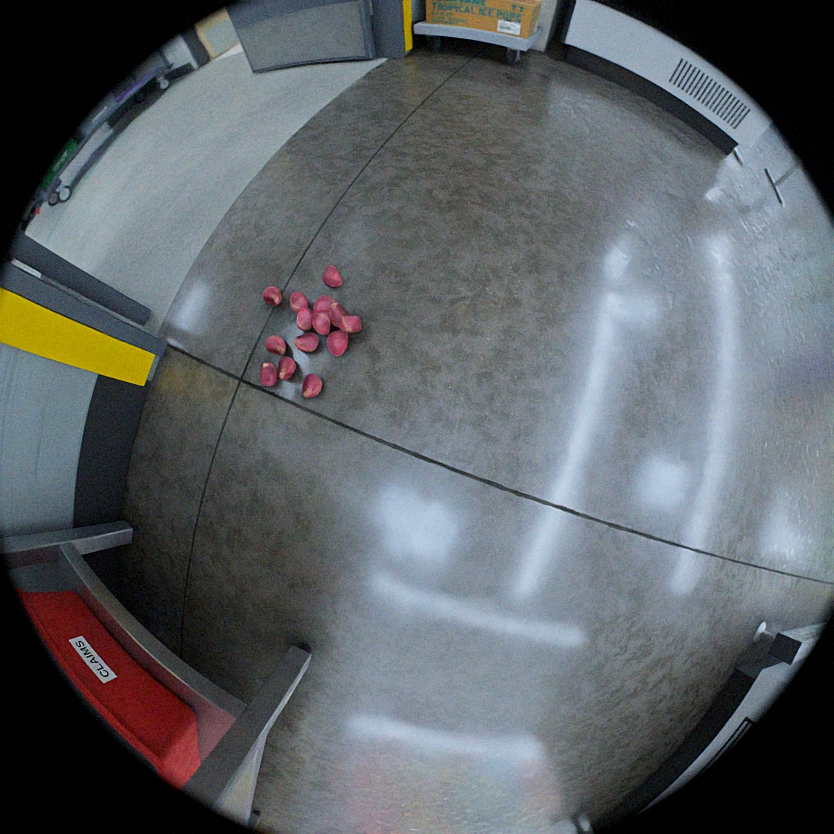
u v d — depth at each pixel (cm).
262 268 52.9
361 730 40.8
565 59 69.4
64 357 26.3
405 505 47.3
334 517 47.0
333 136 58.4
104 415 38.7
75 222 62.1
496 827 32.5
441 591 45.4
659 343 50.5
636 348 50.4
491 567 45.9
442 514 47.1
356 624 44.6
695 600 43.4
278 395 49.6
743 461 47.2
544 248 53.0
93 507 37.6
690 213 55.9
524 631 44.1
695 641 41.7
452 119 58.9
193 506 47.1
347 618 44.7
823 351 51.3
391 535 46.7
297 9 37.1
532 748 39.3
